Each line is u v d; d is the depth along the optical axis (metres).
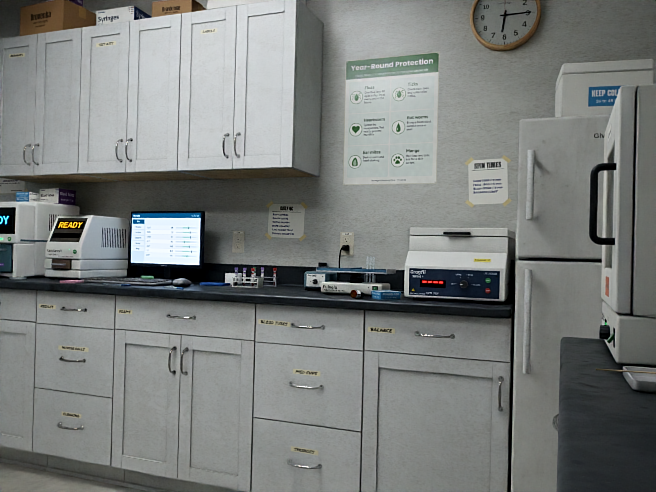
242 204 3.135
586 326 1.956
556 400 1.985
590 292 1.954
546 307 2.001
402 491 2.201
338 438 2.284
